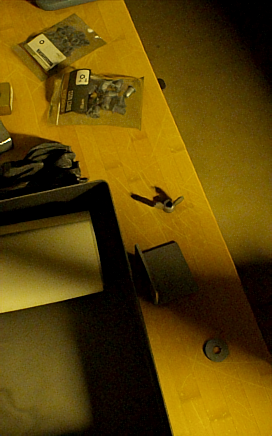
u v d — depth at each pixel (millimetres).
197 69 1998
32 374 569
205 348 576
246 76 1973
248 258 1634
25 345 584
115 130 719
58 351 580
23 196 617
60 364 573
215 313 596
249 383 559
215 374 565
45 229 595
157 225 650
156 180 680
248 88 1946
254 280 1600
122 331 588
